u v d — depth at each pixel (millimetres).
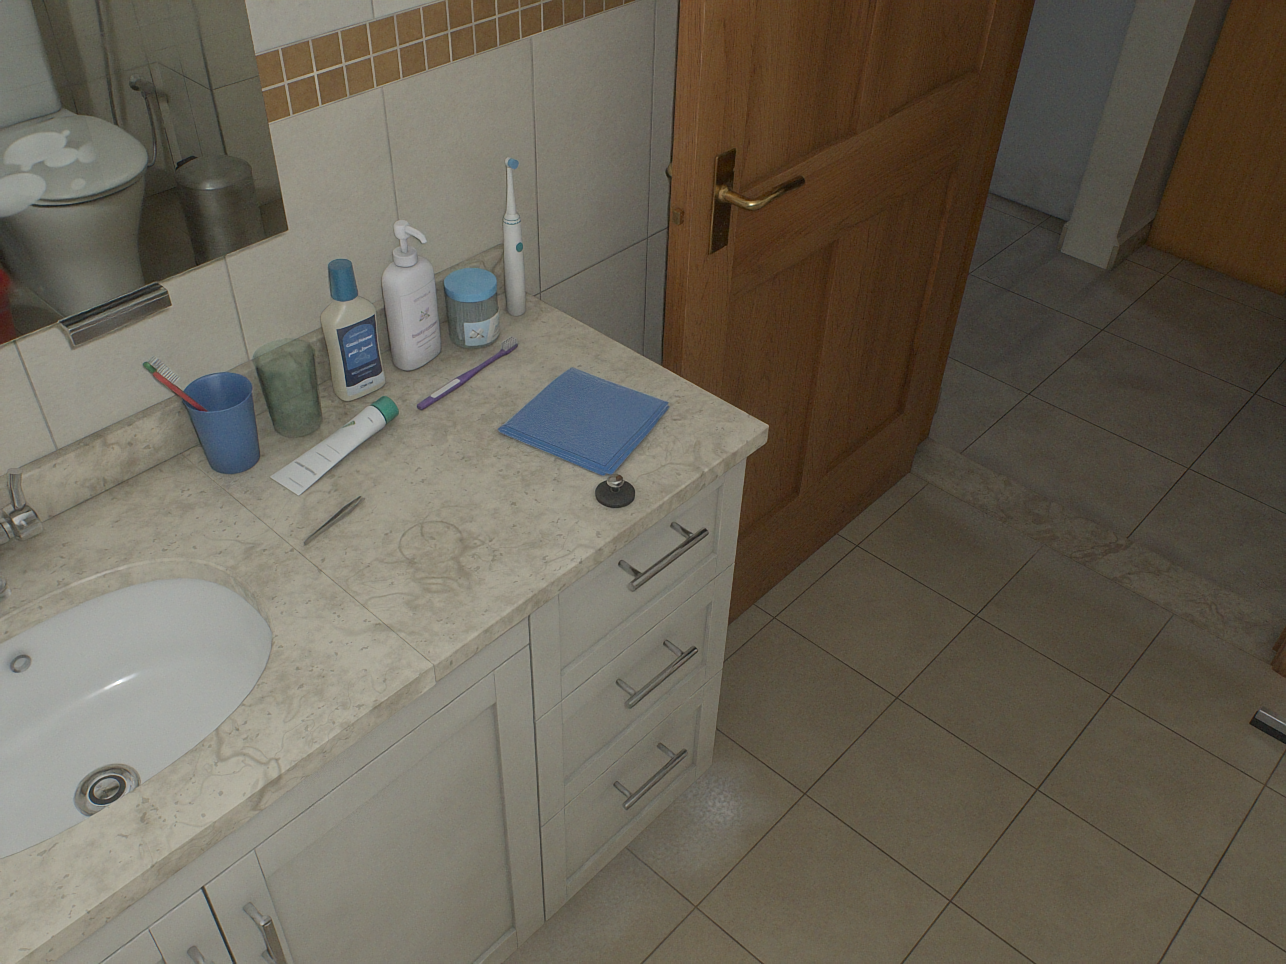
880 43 1737
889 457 2586
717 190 1587
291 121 1331
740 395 1954
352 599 1231
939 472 2748
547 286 1812
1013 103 3666
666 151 1877
